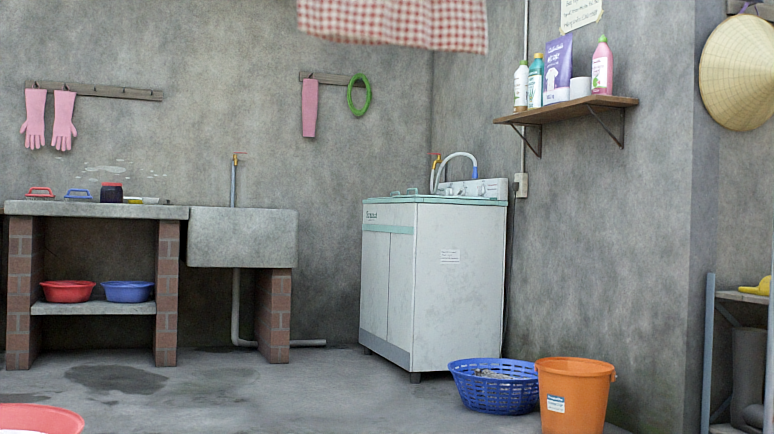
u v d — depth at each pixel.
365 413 2.837
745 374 2.353
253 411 2.806
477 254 3.462
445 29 1.324
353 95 4.422
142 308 3.516
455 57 4.272
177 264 3.562
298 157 4.310
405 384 3.361
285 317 3.742
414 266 3.355
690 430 2.424
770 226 2.540
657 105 2.592
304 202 4.324
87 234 3.921
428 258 3.378
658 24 2.596
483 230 3.472
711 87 2.394
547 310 3.241
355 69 4.425
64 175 3.881
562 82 2.925
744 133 2.497
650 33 2.637
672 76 2.521
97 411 2.709
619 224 2.779
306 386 3.255
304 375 3.479
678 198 2.476
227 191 4.173
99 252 3.942
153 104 4.034
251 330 4.222
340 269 4.399
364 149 4.446
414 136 4.555
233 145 4.183
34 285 3.480
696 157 2.425
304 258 4.325
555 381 2.525
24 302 3.330
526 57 3.470
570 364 2.745
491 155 3.803
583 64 3.037
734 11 2.464
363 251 4.075
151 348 4.010
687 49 2.452
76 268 3.903
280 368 3.619
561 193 3.167
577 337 3.015
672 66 2.522
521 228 3.485
